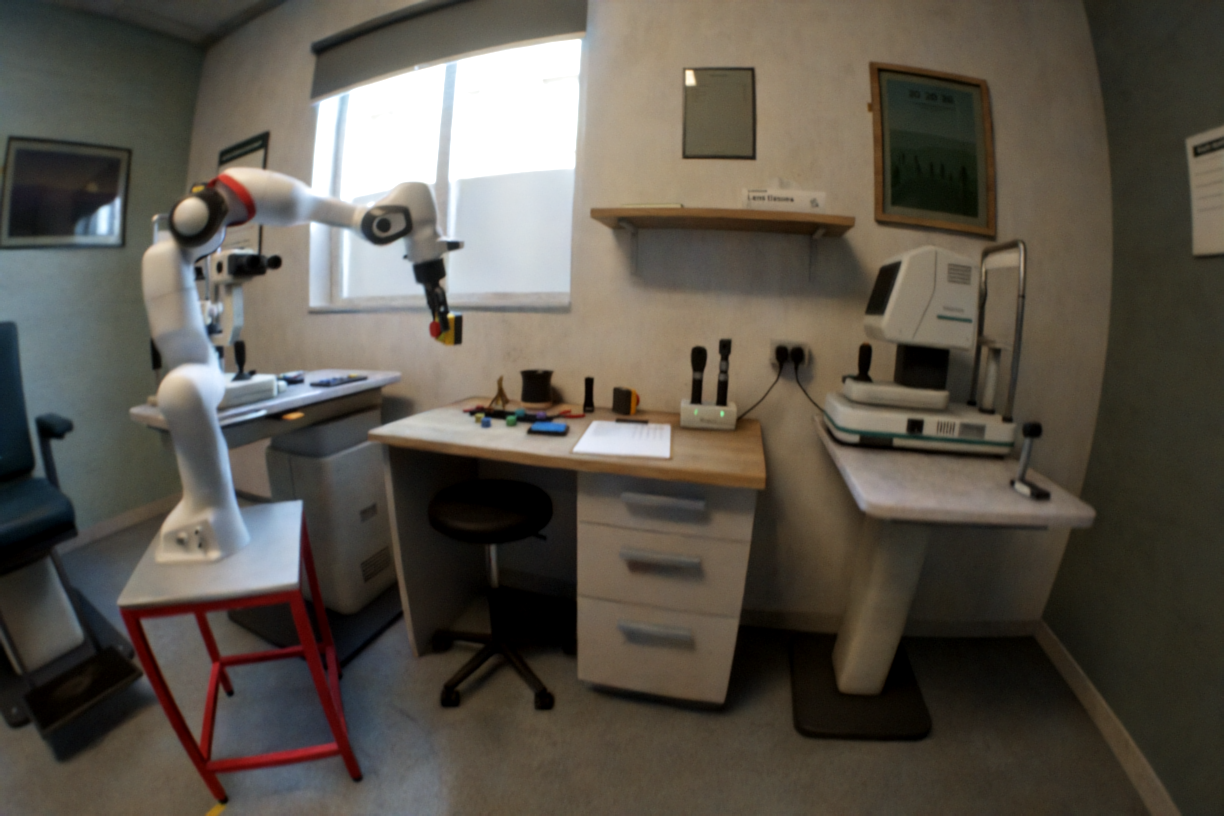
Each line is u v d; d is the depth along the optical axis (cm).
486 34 139.8
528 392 149.9
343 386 137.7
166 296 66.9
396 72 149.5
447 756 100.7
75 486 151.1
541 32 135.6
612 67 137.2
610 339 155.4
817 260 135.1
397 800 85.0
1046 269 115.5
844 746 104.1
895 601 110.8
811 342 140.3
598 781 97.6
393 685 123.0
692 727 115.6
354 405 155.7
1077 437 121.4
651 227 142.6
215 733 88.0
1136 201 90.6
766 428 148.6
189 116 184.5
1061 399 121.2
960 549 139.0
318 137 169.8
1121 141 91.4
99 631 103.6
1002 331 123.6
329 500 140.0
